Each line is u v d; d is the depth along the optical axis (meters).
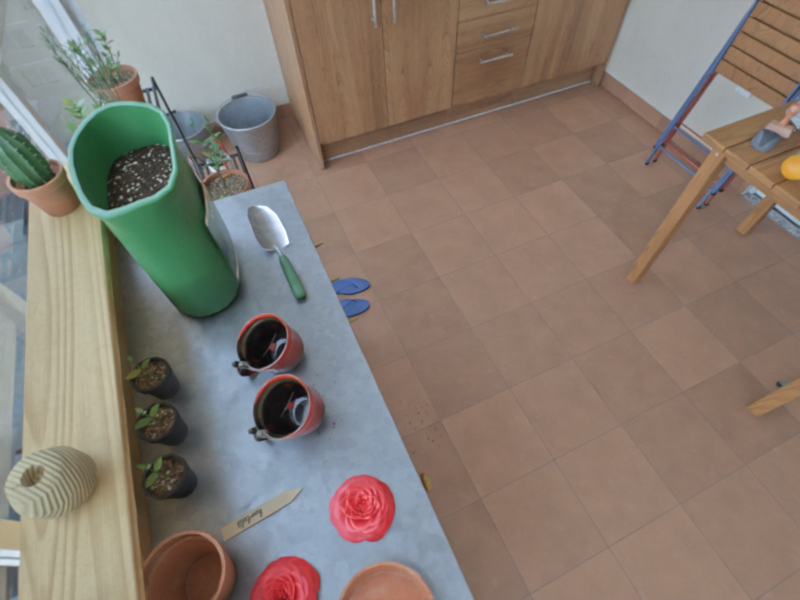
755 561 1.357
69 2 1.847
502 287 1.942
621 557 1.367
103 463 0.524
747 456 1.530
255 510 0.663
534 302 1.896
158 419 0.690
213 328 0.844
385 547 0.637
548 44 2.387
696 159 2.399
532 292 1.925
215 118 2.476
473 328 1.828
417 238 2.107
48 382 0.583
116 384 0.582
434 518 0.657
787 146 1.311
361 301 1.891
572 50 2.490
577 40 2.451
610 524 1.418
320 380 0.782
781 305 1.873
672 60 2.320
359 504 0.643
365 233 2.128
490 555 1.374
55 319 0.637
